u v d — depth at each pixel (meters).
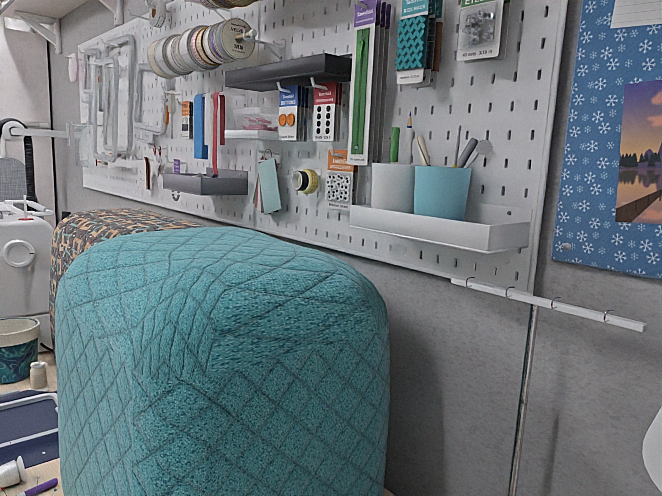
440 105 0.732
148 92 1.515
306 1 0.936
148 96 1.517
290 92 0.916
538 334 0.670
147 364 0.519
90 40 1.877
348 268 0.700
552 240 0.645
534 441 0.687
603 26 0.567
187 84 1.321
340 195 0.854
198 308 0.536
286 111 0.924
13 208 1.494
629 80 0.552
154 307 0.539
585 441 0.634
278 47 1.012
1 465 0.815
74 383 0.678
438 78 0.730
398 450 0.882
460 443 0.780
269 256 0.660
